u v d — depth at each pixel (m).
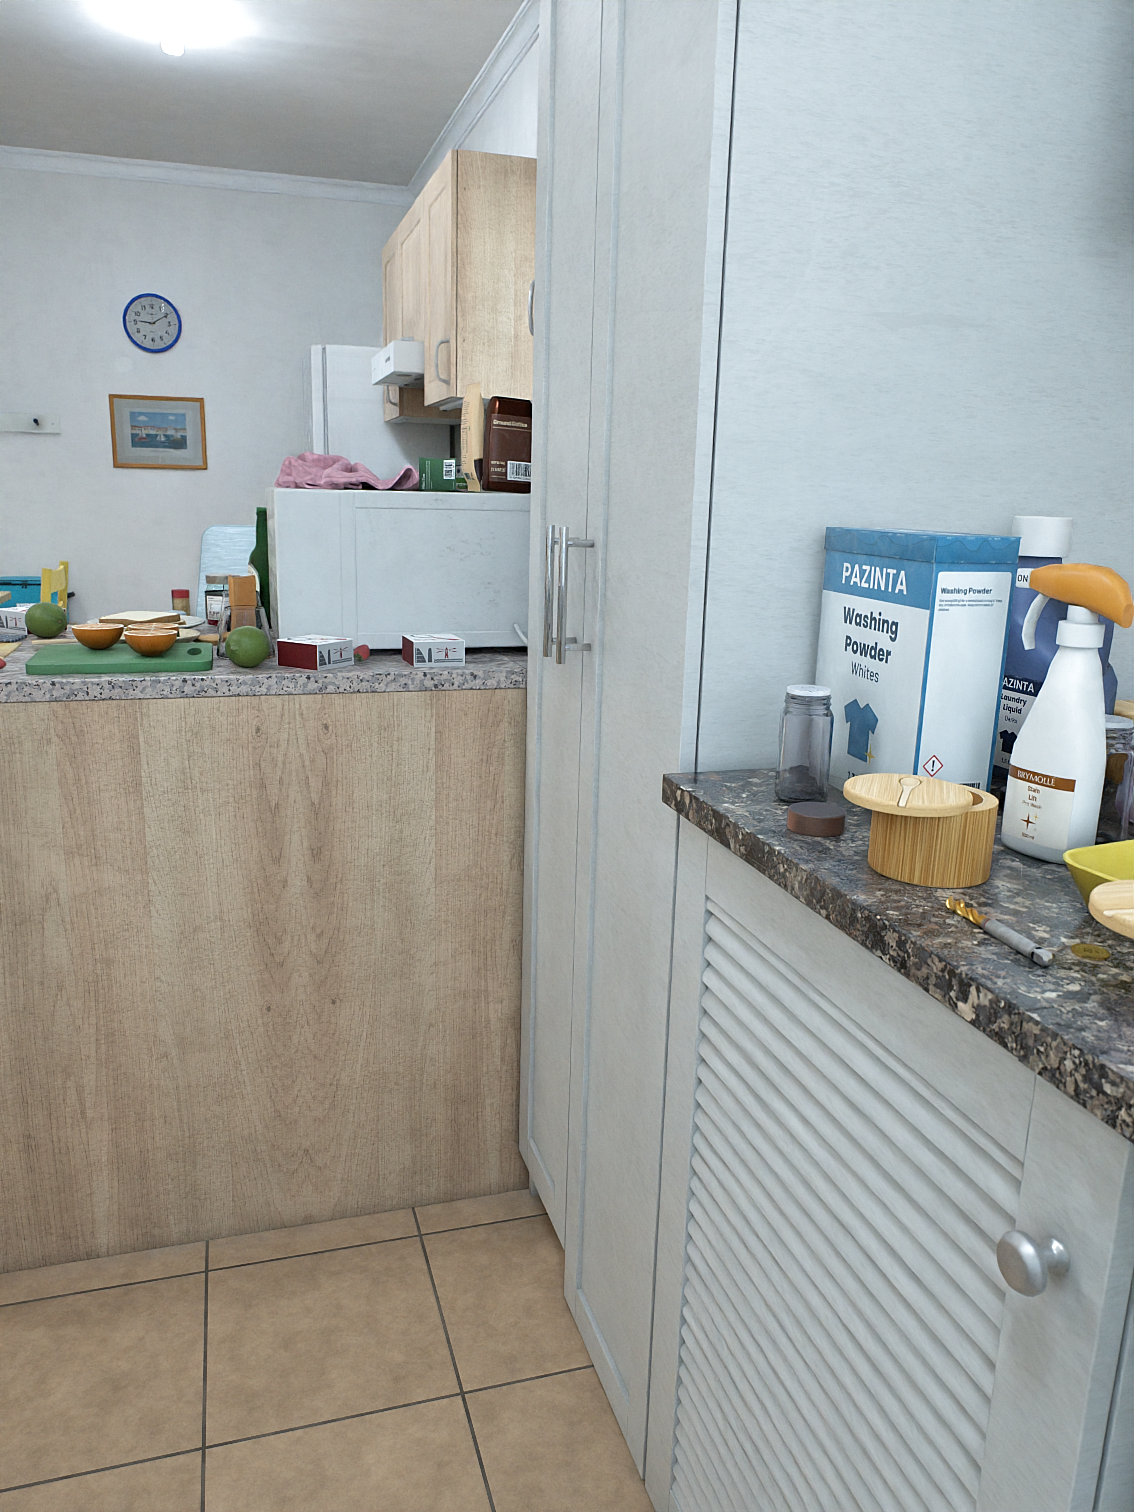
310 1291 1.640
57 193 5.287
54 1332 1.550
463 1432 1.402
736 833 0.951
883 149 1.028
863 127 1.018
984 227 1.075
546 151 1.460
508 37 3.716
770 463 1.068
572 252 1.399
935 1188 0.745
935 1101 0.731
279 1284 1.653
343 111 4.550
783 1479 0.975
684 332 1.058
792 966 0.907
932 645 0.913
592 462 1.336
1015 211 1.080
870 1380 0.825
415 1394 1.459
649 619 1.200
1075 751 0.836
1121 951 0.695
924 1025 0.734
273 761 1.599
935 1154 0.741
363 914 1.693
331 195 5.617
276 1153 1.744
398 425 4.971
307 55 3.966
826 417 1.074
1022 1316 0.652
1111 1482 0.624
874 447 1.096
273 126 4.762
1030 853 0.872
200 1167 1.713
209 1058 1.676
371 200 5.676
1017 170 1.071
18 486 5.529
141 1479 1.325
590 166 1.296
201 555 4.679
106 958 1.596
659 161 1.118
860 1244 0.829
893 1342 0.793
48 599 3.717
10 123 4.807
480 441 1.839
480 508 1.748
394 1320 1.587
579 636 1.415
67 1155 1.648
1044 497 1.165
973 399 1.115
